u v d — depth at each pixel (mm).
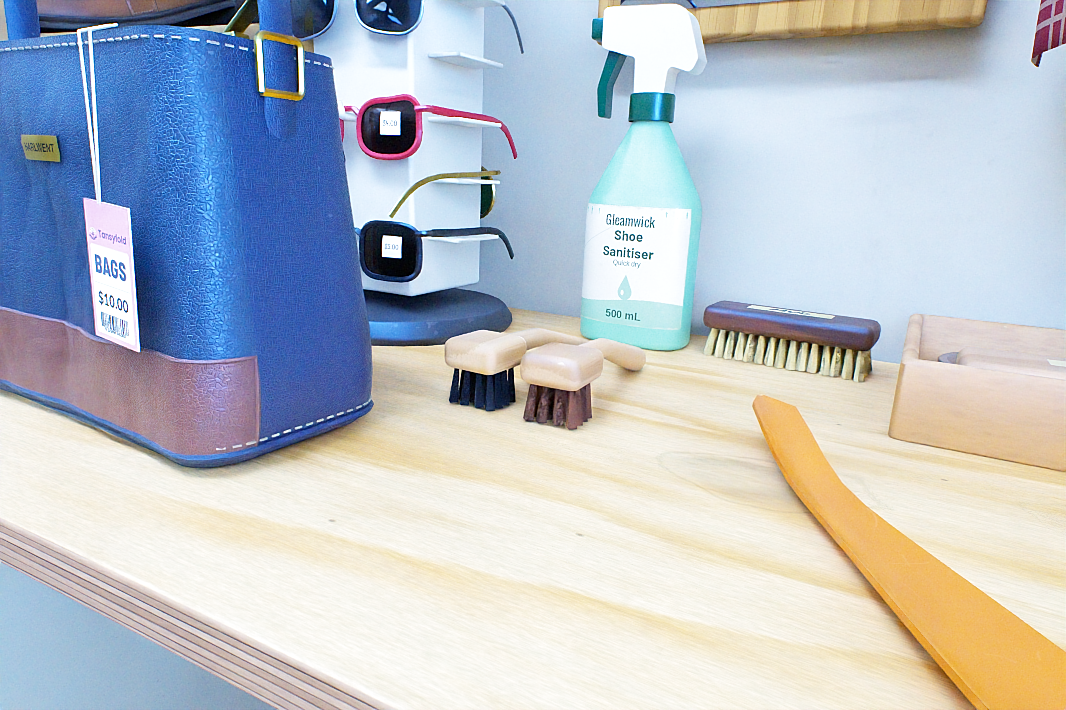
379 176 545
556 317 668
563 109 656
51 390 360
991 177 509
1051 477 342
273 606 217
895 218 542
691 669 197
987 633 213
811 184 566
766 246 592
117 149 295
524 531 267
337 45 539
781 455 324
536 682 189
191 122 275
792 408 356
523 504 289
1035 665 199
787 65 558
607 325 564
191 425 292
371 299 592
